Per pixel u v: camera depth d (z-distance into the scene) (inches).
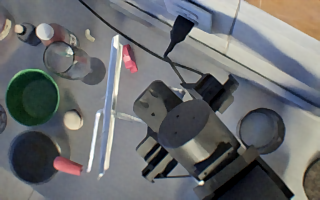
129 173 34.13
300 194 32.09
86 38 36.67
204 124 16.83
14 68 36.99
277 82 30.63
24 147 30.45
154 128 19.79
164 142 17.48
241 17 19.47
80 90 35.90
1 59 37.30
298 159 32.64
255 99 33.98
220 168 17.07
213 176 16.85
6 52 37.36
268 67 27.18
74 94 35.90
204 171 16.89
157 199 33.46
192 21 24.25
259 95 33.99
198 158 17.06
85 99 35.71
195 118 17.42
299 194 32.10
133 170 34.14
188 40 32.36
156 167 22.24
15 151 30.50
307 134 32.91
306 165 32.47
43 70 36.63
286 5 14.69
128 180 34.03
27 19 37.67
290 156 32.77
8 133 35.99
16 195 70.81
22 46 37.27
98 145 34.87
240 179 17.54
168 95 19.84
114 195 33.94
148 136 22.61
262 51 23.69
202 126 16.80
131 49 36.00
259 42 22.08
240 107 34.01
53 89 35.93
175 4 22.86
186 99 34.68
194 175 17.99
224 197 16.46
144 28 36.20
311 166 31.89
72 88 36.02
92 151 27.41
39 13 37.63
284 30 17.56
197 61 35.14
